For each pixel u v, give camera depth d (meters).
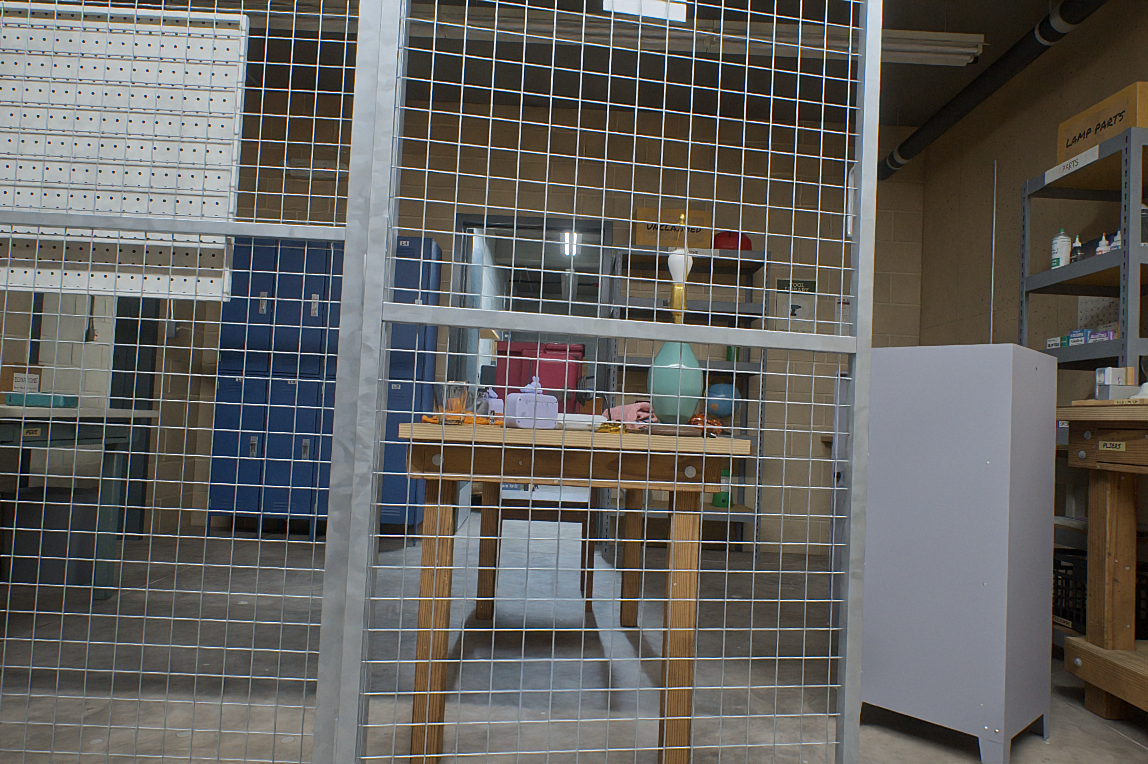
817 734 2.021
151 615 2.830
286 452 4.559
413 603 3.193
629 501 3.013
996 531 1.863
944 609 1.936
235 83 1.516
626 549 3.005
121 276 1.497
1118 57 3.293
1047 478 2.067
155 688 2.118
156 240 1.461
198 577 3.476
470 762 1.760
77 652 2.384
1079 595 3.261
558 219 5.024
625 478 1.723
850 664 1.375
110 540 3.017
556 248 8.753
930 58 3.593
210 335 4.965
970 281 4.423
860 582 1.384
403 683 2.249
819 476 4.980
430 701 1.733
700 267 5.018
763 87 4.615
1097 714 2.261
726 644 2.815
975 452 1.908
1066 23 3.134
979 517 1.892
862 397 1.398
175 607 2.954
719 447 1.679
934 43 3.525
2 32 1.514
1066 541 2.765
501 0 3.791
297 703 2.059
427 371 4.691
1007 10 3.665
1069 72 3.619
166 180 1.506
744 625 3.098
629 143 5.059
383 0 1.263
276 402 4.571
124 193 1.504
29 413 2.399
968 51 3.512
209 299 1.484
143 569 3.585
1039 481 2.017
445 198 5.026
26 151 1.505
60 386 6.199
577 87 4.741
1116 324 2.953
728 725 2.052
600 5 3.793
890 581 2.036
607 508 4.490
